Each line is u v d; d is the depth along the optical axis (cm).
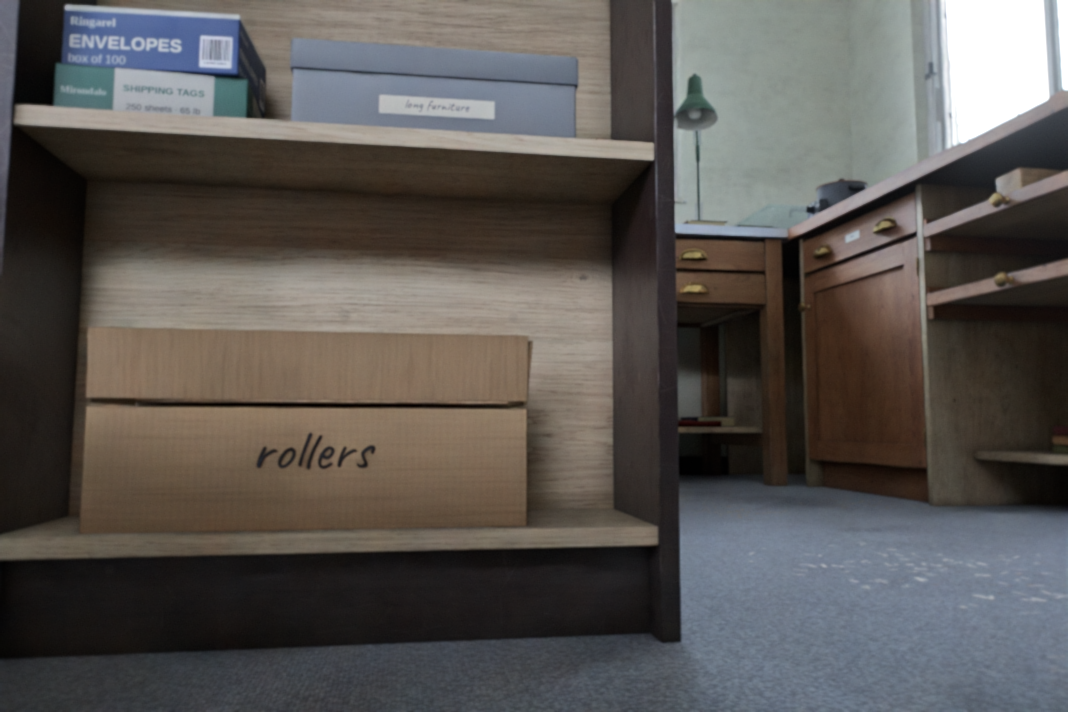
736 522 170.4
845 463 255.5
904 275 220.0
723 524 166.9
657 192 80.0
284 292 90.2
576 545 76.0
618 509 91.8
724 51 354.1
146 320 87.6
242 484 73.5
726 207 347.5
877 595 97.6
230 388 74.0
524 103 81.0
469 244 94.0
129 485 72.0
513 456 77.7
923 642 76.5
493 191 91.8
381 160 81.1
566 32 98.4
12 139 71.2
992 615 87.4
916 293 213.4
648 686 63.4
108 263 87.5
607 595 79.0
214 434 73.5
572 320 95.2
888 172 332.1
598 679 65.1
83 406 85.8
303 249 91.0
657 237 79.6
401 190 91.5
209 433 73.5
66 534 70.8
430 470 76.3
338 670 67.3
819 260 263.9
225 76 77.4
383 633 75.3
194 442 73.2
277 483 74.0
